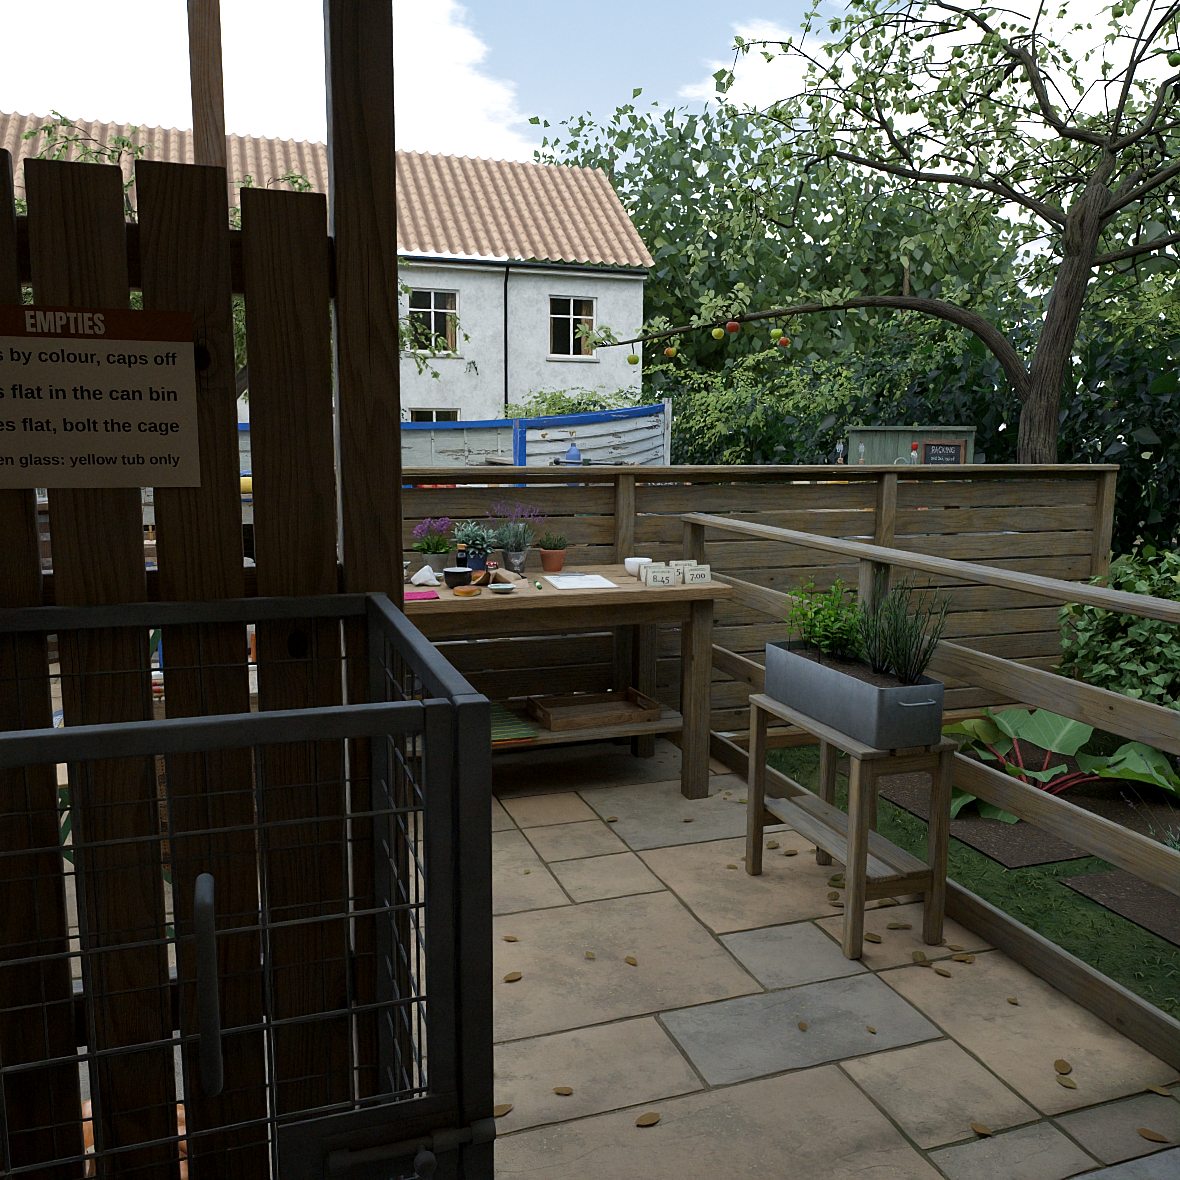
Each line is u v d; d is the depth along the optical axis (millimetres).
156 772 1197
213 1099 1273
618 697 4200
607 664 4468
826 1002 2491
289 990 1284
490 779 752
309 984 1292
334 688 1247
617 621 3664
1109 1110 2102
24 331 1081
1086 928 3001
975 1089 2168
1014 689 2641
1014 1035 2362
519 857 3315
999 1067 2242
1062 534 5184
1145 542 7395
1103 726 2375
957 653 2843
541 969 2633
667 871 3224
